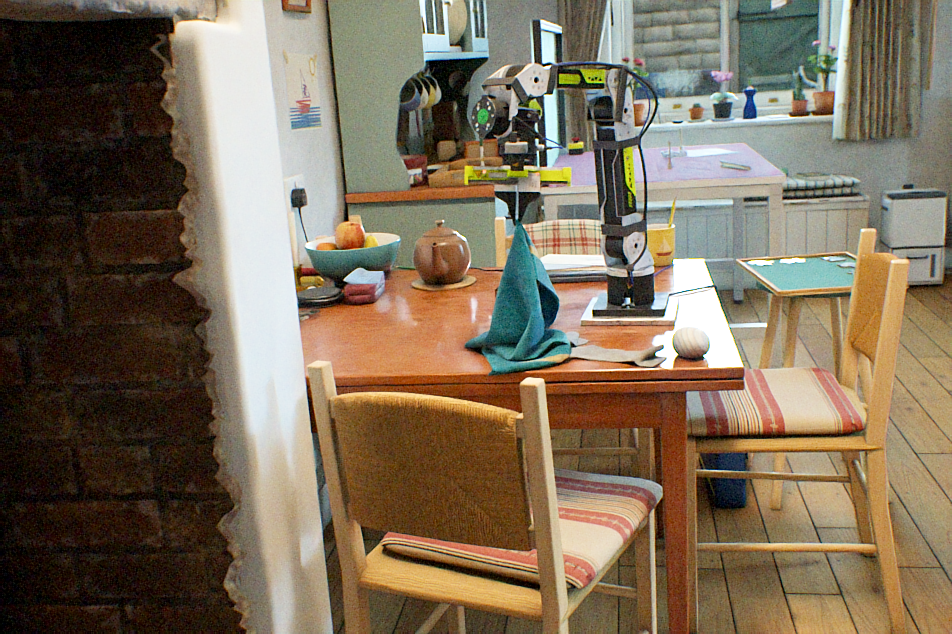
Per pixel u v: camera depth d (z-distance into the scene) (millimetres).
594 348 1835
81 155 1431
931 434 3301
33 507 1580
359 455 1592
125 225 1446
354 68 3126
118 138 1417
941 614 2292
